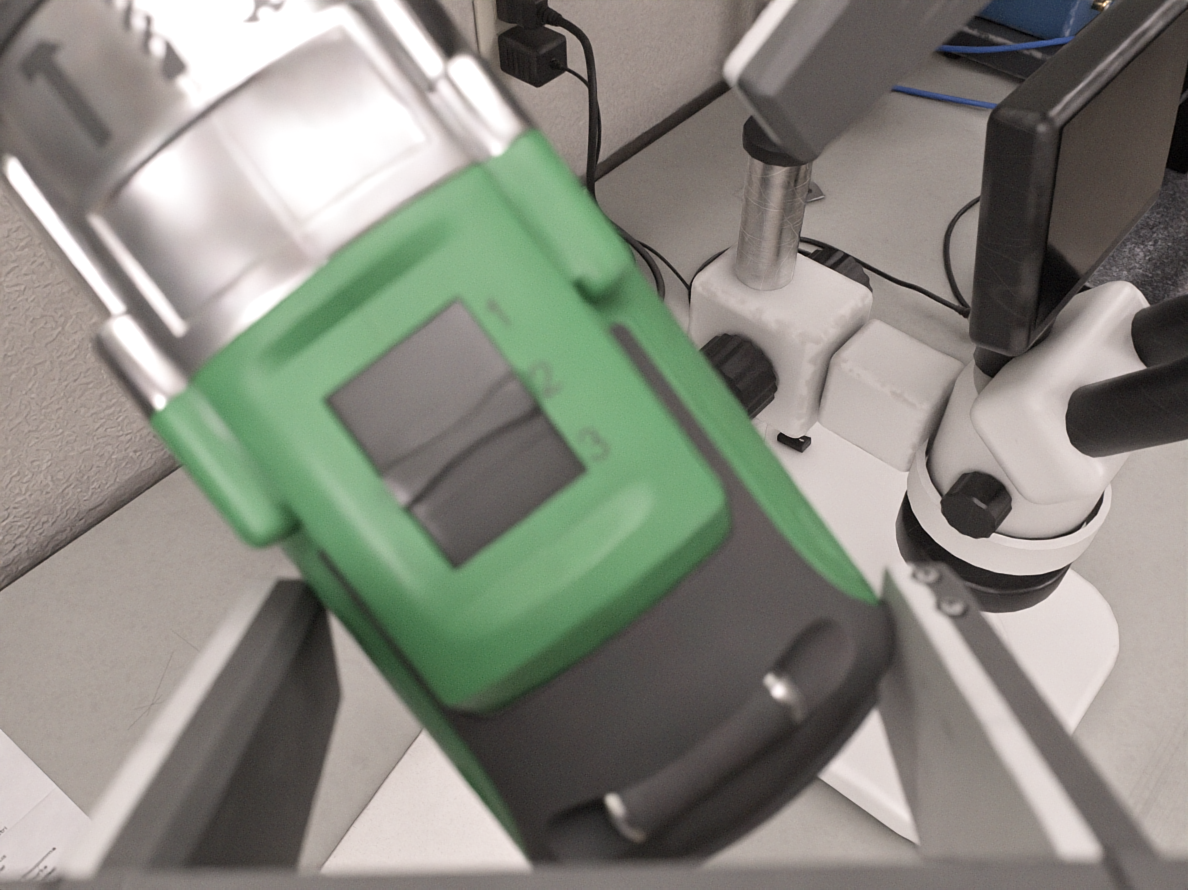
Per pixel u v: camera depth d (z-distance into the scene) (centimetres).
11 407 69.9
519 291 10.0
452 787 62.3
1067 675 63.1
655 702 10.3
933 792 11.1
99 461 78.0
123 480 80.7
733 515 10.9
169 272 9.9
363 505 10.1
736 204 100.2
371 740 65.0
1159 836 60.2
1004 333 38.7
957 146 105.8
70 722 66.2
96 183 9.8
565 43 85.8
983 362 47.4
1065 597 66.7
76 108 10.0
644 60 104.6
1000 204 35.6
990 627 11.2
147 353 10.4
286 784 11.1
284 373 10.0
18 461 72.5
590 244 10.5
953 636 11.0
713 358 53.7
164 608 71.6
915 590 12.0
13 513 74.4
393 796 62.3
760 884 6.4
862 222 98.0
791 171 48.9
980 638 11.0
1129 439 40.3
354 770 63.8
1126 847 8.0
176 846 8.4
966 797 10.0
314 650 12.2
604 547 10.0
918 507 52.4
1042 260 36.6
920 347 53.1
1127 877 6.4
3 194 62.1
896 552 69.2
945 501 47.6
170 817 8.6
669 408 10.9
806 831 60.8
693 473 10.3
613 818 10.6
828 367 54.7
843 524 70.8
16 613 71.6
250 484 10.5
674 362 11.4
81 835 8.4
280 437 10.0
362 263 9.7
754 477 11.4
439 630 10.2
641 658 10.3
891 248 95.4
